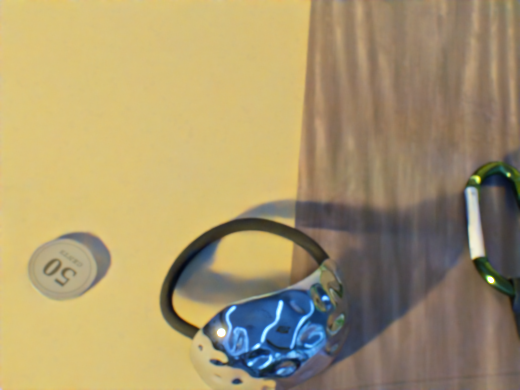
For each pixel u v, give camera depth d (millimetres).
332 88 473
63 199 428
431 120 472
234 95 466
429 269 433
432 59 489
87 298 408
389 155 459
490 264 431
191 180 441
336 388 401
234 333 381
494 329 424
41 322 400
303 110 464
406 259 434
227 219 435
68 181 433
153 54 471
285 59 481
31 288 407
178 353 402
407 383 406
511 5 514
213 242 428
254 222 427
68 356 395
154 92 461
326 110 466
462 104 479
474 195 447
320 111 465
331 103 468
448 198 452
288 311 382
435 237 441
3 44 462
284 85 473
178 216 432
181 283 417
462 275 434
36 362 392
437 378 409
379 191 449
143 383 394
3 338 395
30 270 408
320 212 439
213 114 460
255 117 462
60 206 426
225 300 416
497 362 416
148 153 445
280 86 473
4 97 449
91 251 418
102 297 409
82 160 439
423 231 442
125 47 471
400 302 424
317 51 482
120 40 473
